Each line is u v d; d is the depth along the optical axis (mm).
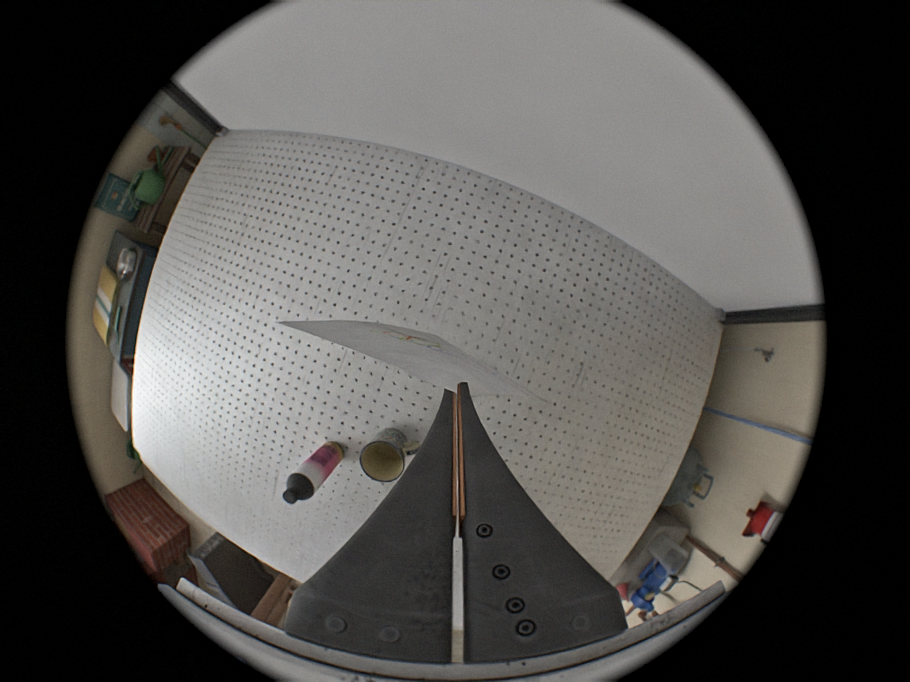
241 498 561
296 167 557
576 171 424
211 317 557
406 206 561
